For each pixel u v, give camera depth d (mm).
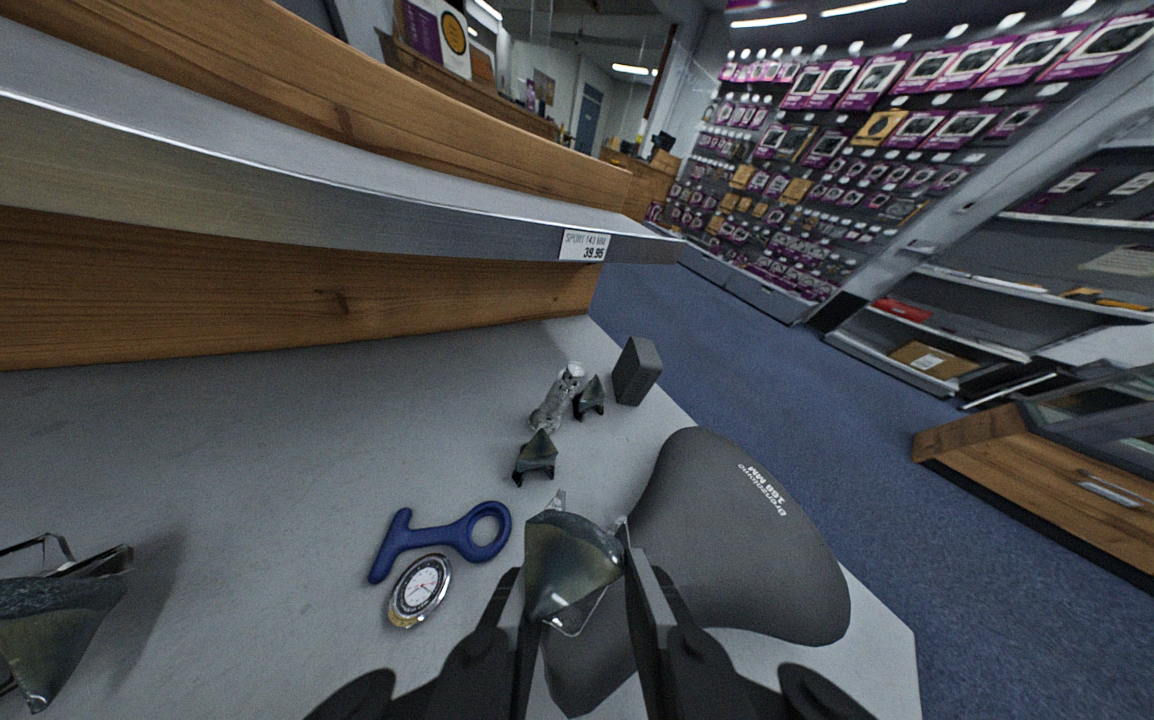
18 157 107
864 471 1586
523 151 279
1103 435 1427
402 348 327
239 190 123
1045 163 2505
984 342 2648
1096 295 2319
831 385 2348
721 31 3827
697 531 203
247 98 191
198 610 165
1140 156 2330
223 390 244
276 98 194
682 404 1559
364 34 2505
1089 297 2295
